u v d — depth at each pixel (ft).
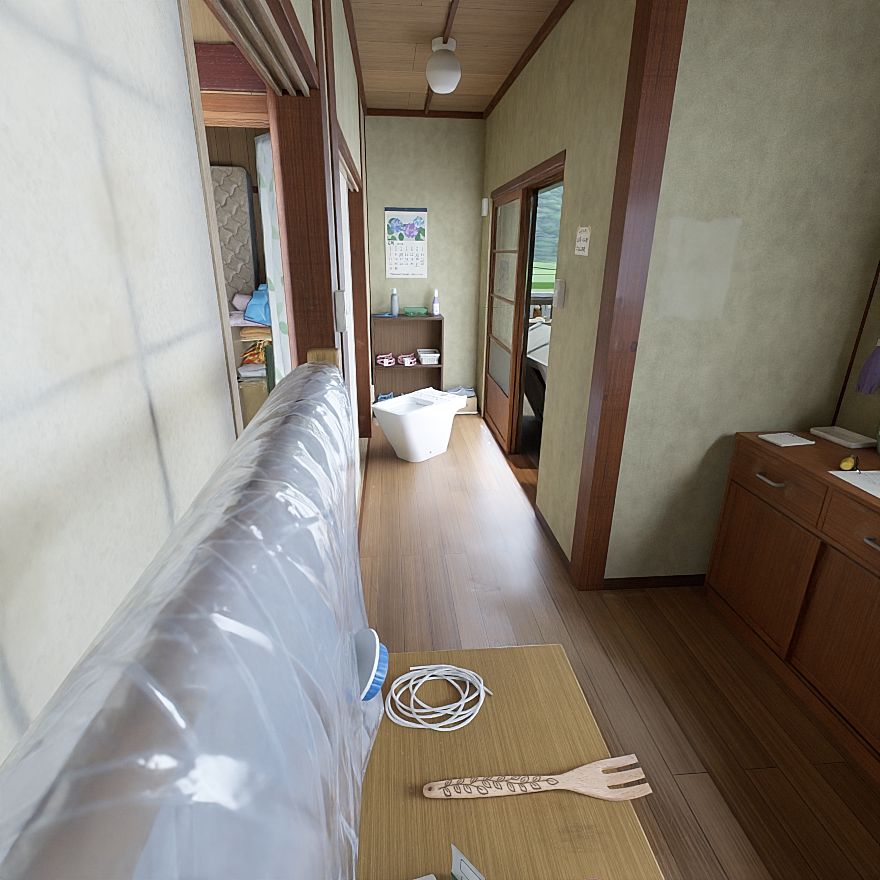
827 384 6.453
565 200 7.428
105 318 1.226
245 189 12.655
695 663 5.973
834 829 4.273
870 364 5.946
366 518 9.122
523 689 2.751
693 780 4.651
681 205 5.565
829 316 6.146
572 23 7.020
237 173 12.543
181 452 1.648
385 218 13.765
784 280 5.948
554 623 6.589
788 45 5.133
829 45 5.165
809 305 6.078
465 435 13.284
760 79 5.215
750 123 5.346
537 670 2.876
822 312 6.121
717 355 6.193
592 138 6.412
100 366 1.201
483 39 8.599
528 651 3.012
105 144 1.244
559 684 2.785
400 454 11.683
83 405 1.132
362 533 8.638
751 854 4.088
